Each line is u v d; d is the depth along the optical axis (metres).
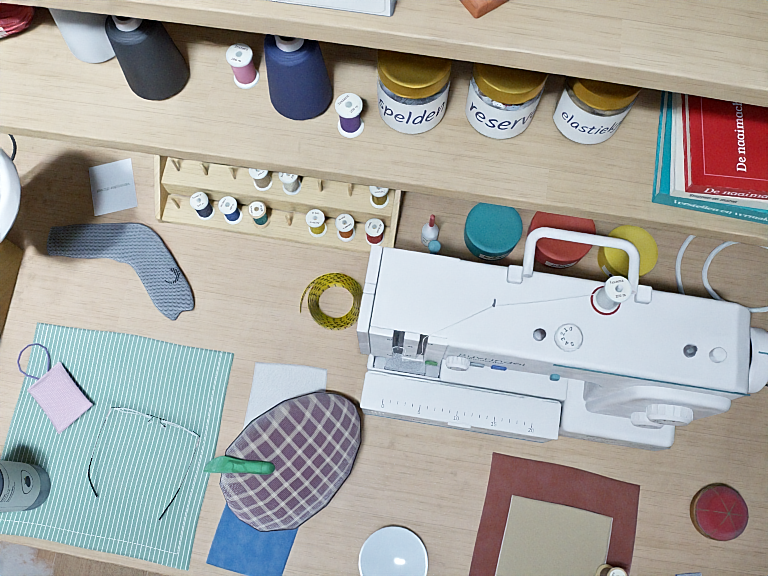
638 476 0.988
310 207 1.057
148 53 0.686
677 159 0.694
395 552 0.960
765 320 1.046
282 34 0.519
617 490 0.981
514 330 0.740
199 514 0.978
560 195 0.726
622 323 0.740
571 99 0.688
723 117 0.686
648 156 0.737
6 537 0.973
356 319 1.040
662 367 0.727
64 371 1.019
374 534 0.957
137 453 1.001
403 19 0.500
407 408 0.933
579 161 0.736
